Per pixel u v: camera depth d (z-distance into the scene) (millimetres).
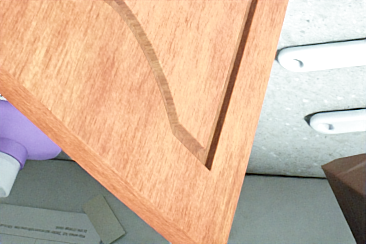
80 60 241
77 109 237
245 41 315
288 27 514
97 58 247
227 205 287
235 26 310
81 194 687
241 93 306
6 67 218
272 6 334
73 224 668
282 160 632
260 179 653
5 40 219
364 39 507
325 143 601
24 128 558
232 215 289
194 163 276
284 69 547
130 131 253
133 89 258
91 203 676
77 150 241
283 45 528
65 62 236
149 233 647
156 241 641
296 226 619
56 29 235
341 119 561
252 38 318
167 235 271
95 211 670
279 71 550
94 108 242
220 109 299
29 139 563
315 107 571
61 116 231
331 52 510
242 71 309
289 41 524
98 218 665
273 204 636
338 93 553
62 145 241
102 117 244
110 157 244
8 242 672
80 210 677
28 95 224
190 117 279
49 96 229
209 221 277
